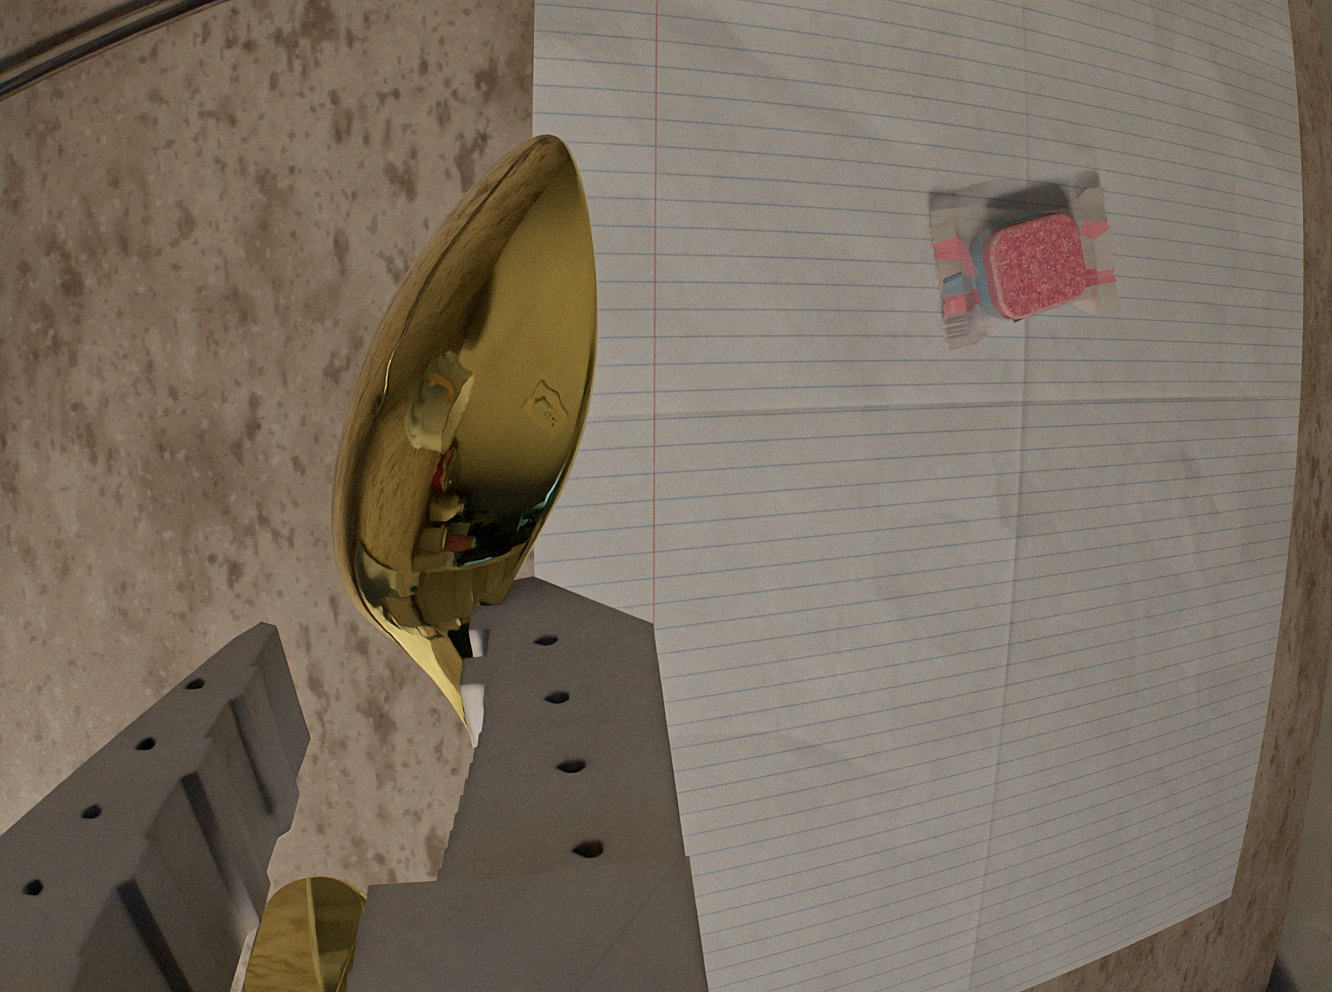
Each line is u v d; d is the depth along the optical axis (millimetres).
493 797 81
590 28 263
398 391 119
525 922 56
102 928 71
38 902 71
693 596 299
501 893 58
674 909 56
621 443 284
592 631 103
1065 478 348
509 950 54
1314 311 395
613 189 273
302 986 92
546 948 54
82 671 238
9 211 215
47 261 221
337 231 248
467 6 250
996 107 316
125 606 240
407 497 114
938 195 312
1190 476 374
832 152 296
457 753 279
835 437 310
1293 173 380
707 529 298
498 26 254
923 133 307
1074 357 342
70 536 233
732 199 286
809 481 308
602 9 264
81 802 83
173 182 230
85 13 214
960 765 348
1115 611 367
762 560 306
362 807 271
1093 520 356
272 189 240
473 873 73
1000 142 318
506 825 77
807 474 308
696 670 303
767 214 291
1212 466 378
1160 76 343
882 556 322
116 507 236
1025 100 320
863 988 349
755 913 325
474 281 119
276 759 105
